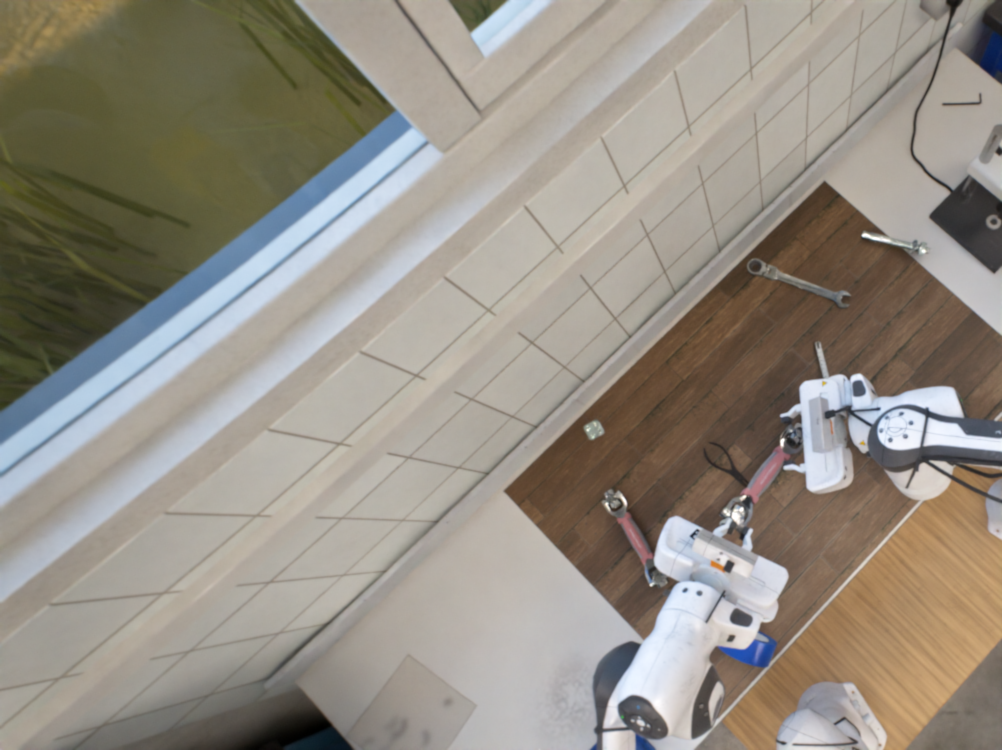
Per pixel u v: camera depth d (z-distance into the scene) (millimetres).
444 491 1168
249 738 1334
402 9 581
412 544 1227
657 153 915
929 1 1196
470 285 814
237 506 794
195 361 661
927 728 2044
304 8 528
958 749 2033
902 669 1336
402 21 575
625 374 1324
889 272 1359
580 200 859
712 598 736
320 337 703
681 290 1295
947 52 1440
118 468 679
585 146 794
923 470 785
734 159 1098
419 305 771
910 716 1320
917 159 1401
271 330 696
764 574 814
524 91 717
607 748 755
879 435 775
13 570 662
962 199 1358
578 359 1196
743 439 1298
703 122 947
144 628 828
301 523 875
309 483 859
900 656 1341
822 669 1338
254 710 1254
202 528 779
